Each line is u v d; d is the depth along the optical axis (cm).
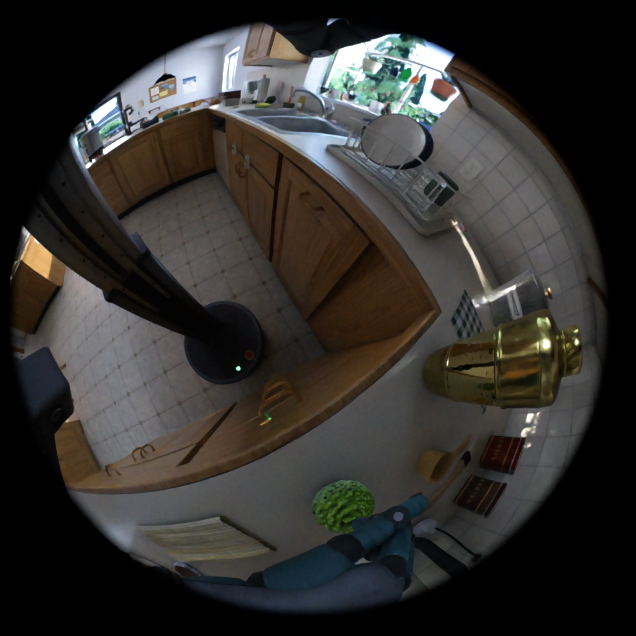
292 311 114.7
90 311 68.9
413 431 17.7
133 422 63.5
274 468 13.4
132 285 22.1
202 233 115.2
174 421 75.7
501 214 28.4
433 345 22.2
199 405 84.2
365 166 34.2
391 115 19.8
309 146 32.9
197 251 110.3
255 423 27.9
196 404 83.8
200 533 6.1
